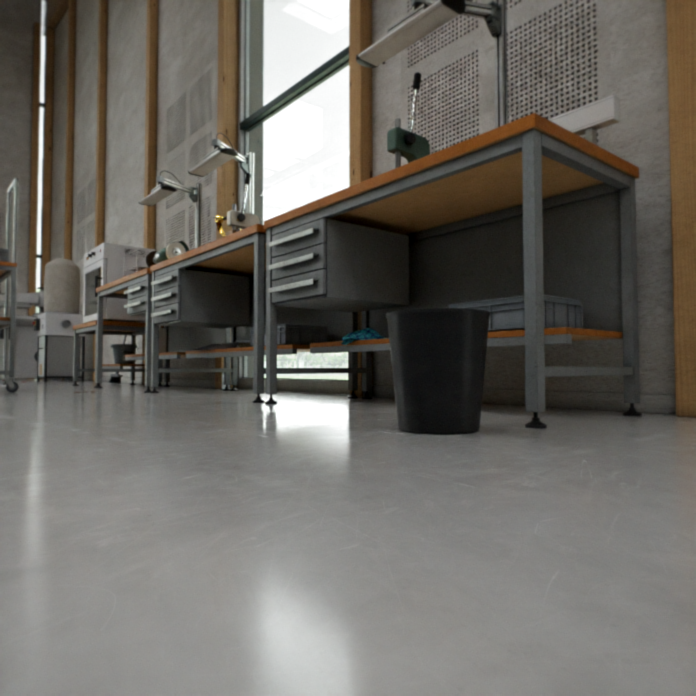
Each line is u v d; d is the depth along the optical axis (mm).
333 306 2725
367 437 1360
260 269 2798
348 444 1234
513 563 478
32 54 10294
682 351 1930
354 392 3292
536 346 1571
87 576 450
